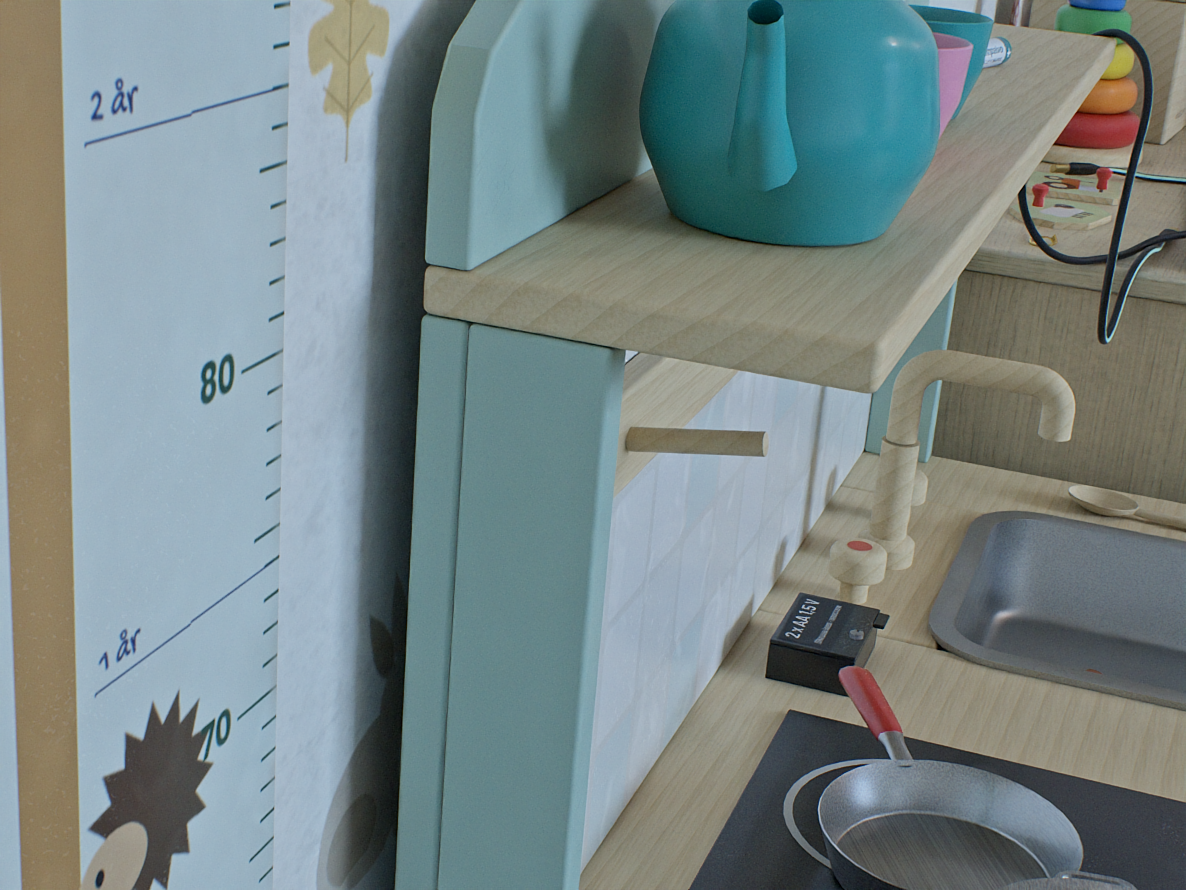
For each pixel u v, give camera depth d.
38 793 0.416
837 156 0.559
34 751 0.411
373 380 0.549
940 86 0.716
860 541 1.042
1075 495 1.209
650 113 0.585
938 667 0.974
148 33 0.400
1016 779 0.864
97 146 0.390
